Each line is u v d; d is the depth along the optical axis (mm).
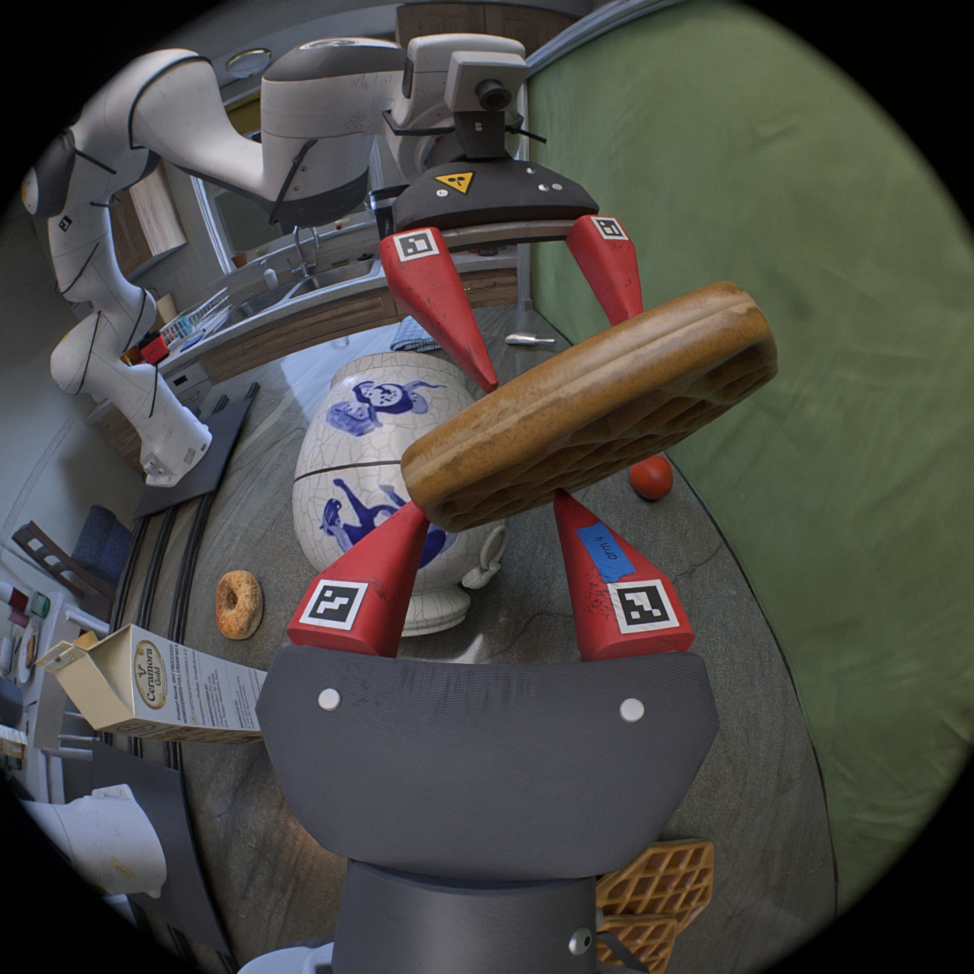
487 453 75
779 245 156
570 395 65
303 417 582
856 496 159
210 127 87
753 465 296
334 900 122
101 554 870
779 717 208
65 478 768
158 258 756
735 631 287
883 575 126
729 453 331
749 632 282
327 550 207
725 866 111
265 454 525
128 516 1289
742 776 179
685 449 417
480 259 1001
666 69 104
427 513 99
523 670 65
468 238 134
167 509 434
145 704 101
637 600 82
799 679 220
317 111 87
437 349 700
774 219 144
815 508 212
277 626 329
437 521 121
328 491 203
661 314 57
